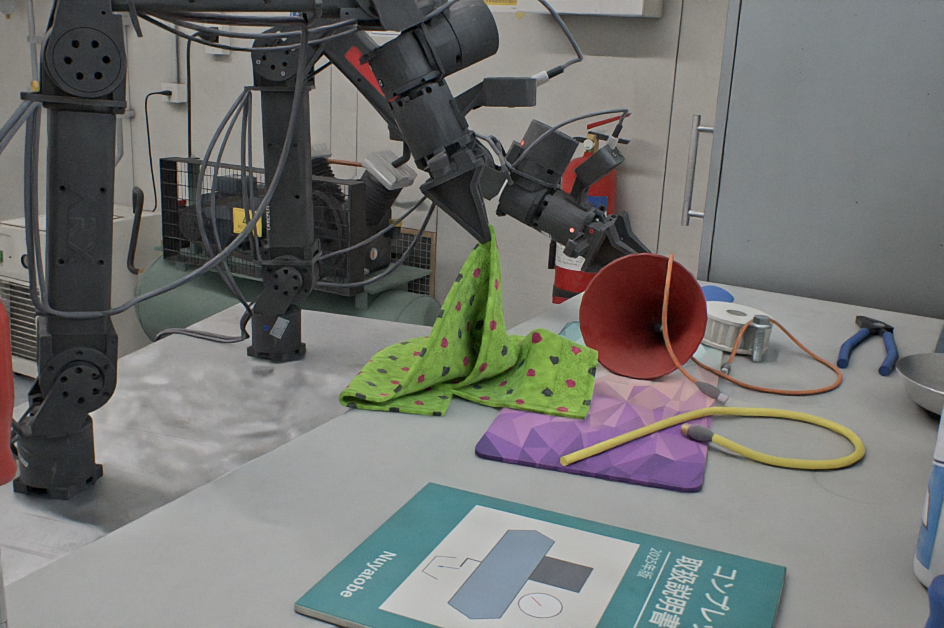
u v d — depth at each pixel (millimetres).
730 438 843
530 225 1143
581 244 1075
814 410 918
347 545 638
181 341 1241
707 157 2469
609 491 732
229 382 1106
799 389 974
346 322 1355
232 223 2843
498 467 764
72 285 784
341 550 631
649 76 2497
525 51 2652
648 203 2573
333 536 648
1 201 3919
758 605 580
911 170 1262
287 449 779
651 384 955
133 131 3462
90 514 796
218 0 773
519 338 1039
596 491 731
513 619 555
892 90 1252
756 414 893
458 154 856
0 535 757
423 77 856
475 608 564
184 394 1064
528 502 709
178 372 1130
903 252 1288
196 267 2967
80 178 764
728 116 1363
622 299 1024
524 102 854
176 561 609
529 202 1120
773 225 1364
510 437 812
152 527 649
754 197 1369
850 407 931
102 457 901
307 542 639
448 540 638
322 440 799
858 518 708
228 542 634
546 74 866
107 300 800
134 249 3228
